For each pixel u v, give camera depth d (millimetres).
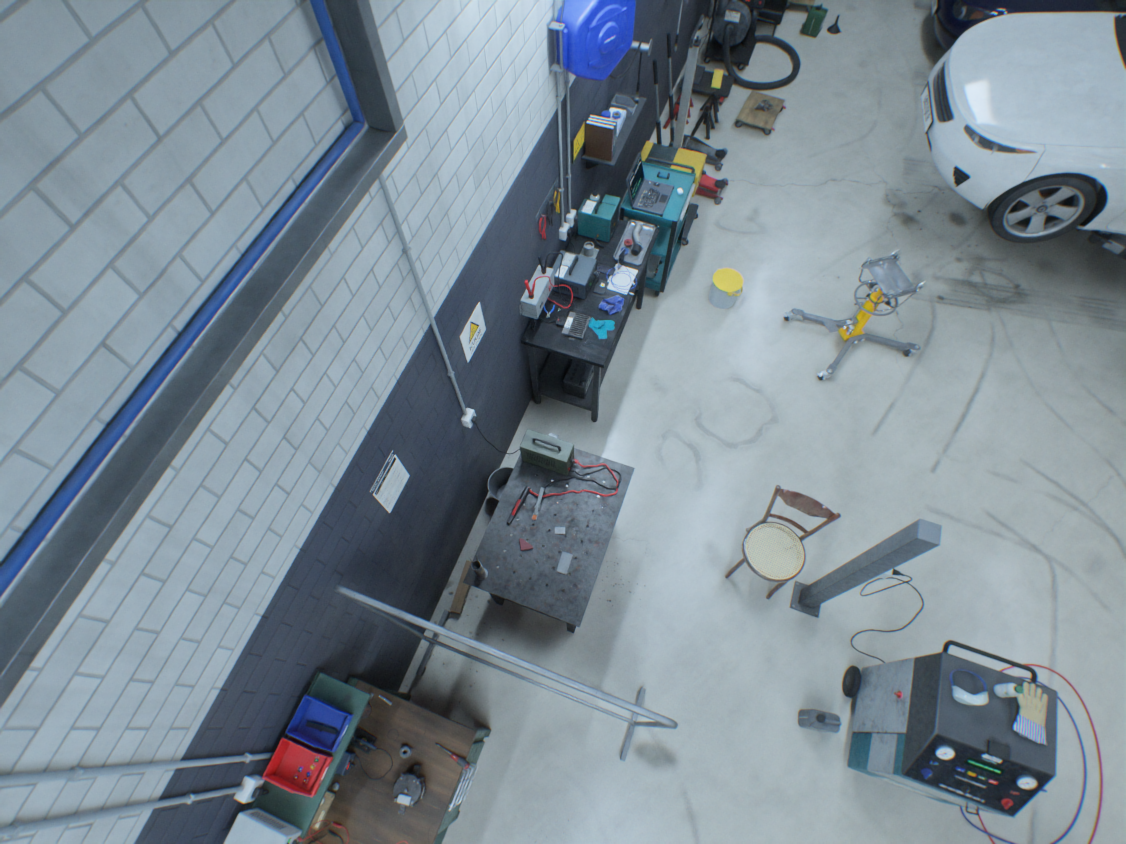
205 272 1390
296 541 2131
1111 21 4378
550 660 3891
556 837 3441
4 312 1004
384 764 2847
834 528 4256
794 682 3797
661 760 3612
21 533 1151
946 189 5800
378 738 2900
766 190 5831
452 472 3526
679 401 4760
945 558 4138
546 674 2131
